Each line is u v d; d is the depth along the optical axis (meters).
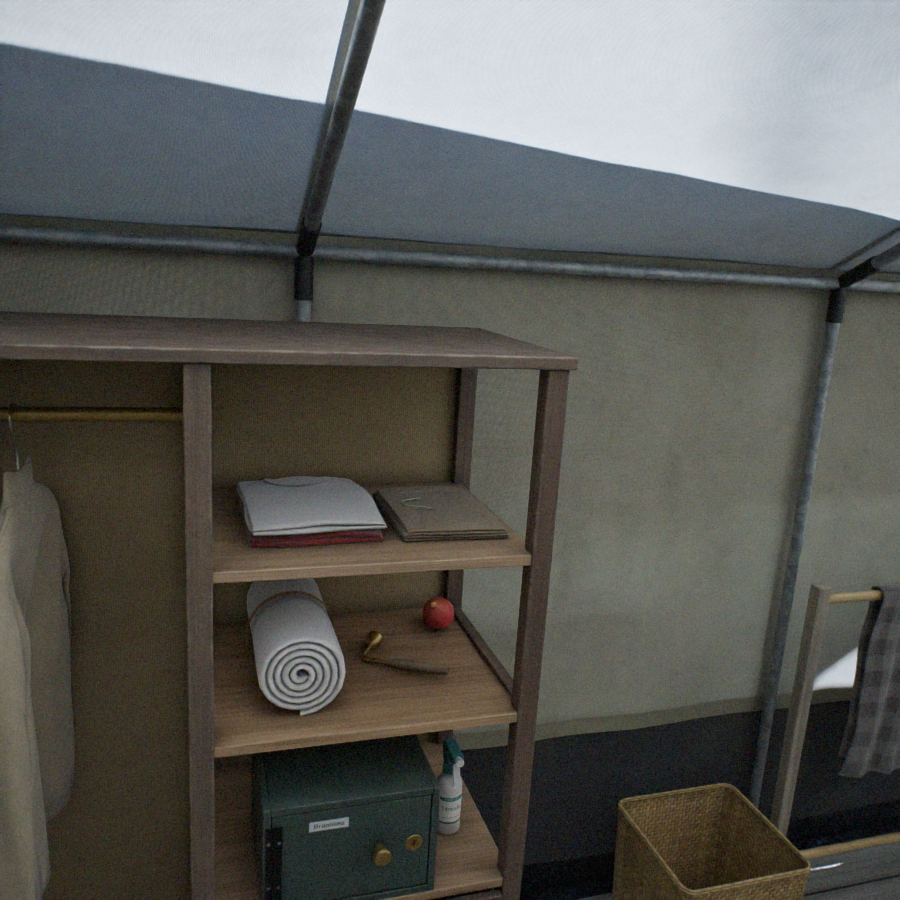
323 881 1.474
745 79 1.317
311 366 1.723
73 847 1.825
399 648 1.726
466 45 1.197
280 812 1.413
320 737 1.399
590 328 1.972
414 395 1.805
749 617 2.352
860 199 1.770
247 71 1.217
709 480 2.192
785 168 1.606
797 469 2.259
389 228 1.744
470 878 1.585
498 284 1.881
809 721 2.506
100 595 1.708
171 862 1.904
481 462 1.972
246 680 1.562
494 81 1.281
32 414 1.328
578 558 2.113
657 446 2.108
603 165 1.543
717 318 2.069
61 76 1.193
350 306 1.796
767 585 2.344
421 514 1.540
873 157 1.592
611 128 1.428
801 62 1.282
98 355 1.138
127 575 1.715
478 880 1.581
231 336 1.352
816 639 2.082
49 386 1.583
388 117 1.359
